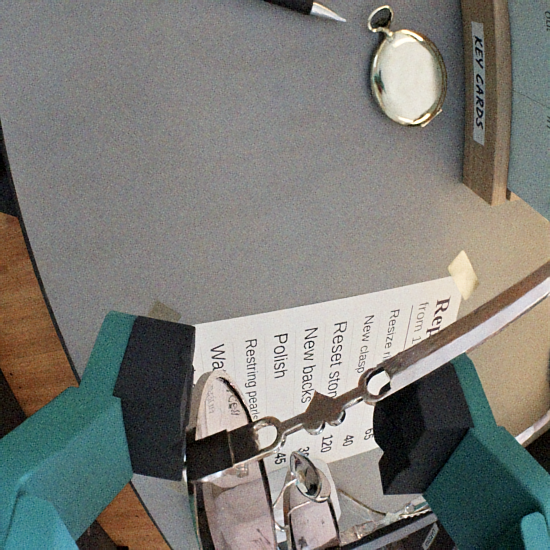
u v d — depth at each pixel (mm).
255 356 248
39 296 1109
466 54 186
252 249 216
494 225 250
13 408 1113
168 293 216
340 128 196
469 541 54
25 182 169
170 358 58
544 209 173
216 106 178
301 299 238
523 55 155
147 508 303
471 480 54
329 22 170
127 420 53
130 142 176
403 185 219
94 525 1513
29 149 162
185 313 224
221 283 221
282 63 175
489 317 59
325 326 251
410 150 210
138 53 158
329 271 233
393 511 414
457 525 56
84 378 51
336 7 167
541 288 57
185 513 316
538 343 339
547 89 146
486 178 202
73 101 159
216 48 166
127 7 147
